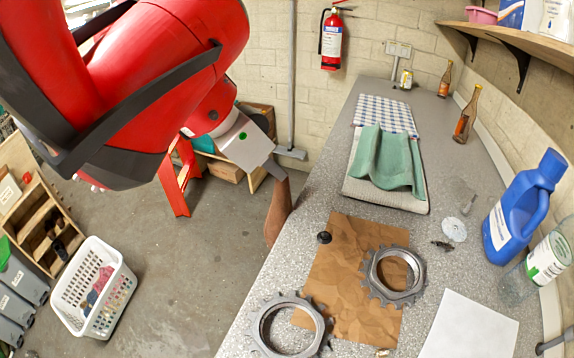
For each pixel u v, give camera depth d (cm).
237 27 13.3
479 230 39.4
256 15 123.6
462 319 25.0
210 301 103.8
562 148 27.3
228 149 25.7
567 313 12.8
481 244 36.4
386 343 24.3
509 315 22.6
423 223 42.1
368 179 49.6
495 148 60.6
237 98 170.1
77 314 70.4
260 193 171.4
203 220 148.1
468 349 20.4
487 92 71.2
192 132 23.7
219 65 14.0
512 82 51.4
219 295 107.4
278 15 119.9
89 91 5.7
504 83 57.0
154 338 79.8
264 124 29.6
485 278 30.1
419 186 46.8
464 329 23.4
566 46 11.3
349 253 37.2
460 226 40.0
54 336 50.6
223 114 23.6
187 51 10.9
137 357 67.7
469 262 33.6
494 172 56.2
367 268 34.1
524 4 23.7
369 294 30.4
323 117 155.4
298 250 37.7
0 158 50.3
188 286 108.9
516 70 48.1
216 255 127.6
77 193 154.2
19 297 43.7
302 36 124.6
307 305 27.9
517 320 21.1
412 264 34.0
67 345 51.8
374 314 28.3
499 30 30.5
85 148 6.0
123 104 7.2
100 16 8.1
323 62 118.8
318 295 31.2
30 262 68.6
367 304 29.7
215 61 12.9
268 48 136.5
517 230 27.0
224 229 143.6
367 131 64.8
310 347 23.2
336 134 68.5
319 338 24.0
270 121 168.8
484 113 73.6
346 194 47.1
